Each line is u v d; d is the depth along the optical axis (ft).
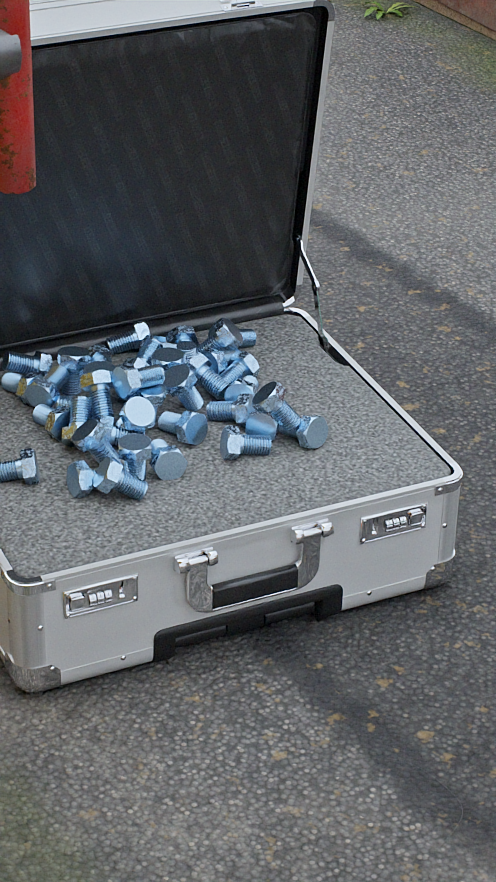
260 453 5.834
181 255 6.292
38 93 5.688
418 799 5.200
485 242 7.996
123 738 5.381
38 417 5.942
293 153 6.229
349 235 8.023
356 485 5.722
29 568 5.343
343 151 8.730
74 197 5.972
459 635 5.799
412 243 7.973
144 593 5.478
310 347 6.404
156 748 5.349
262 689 5.570
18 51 2.509
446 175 8.539
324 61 6.047
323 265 7.792
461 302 7.555
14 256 6.017
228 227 6.301
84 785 5.219
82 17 5.697
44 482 5.699
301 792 5.214
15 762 5.289
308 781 5.250
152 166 6.021
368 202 8.291
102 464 5.615
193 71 5.870
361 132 8.913
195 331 6.486
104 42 5.697
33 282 6.109
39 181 5.883
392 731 5.429
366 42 9.869
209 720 5.452
